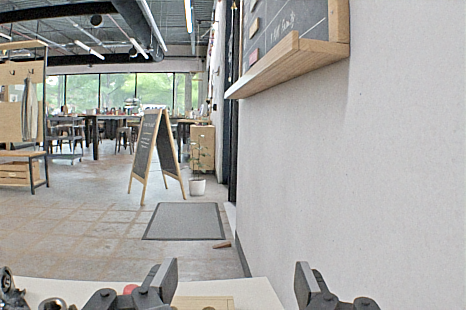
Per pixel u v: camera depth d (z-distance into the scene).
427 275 0.266
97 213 2.334
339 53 0.445
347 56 0.449
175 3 6.994
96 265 1.471
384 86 0.361
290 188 0.777
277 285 0.869
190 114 7.689
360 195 0.424
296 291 0.161
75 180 3.513
